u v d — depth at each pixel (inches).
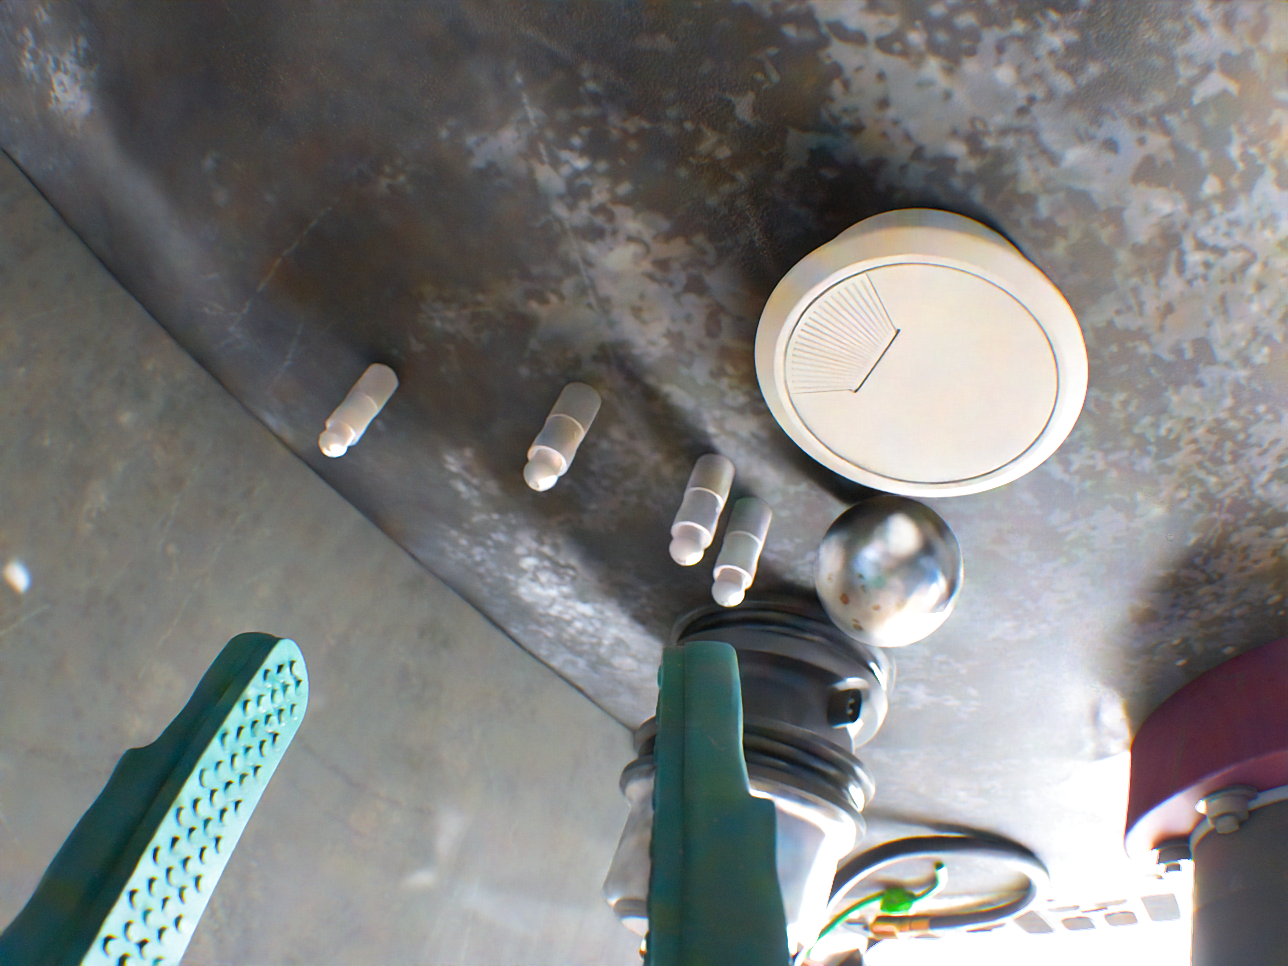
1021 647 10.17
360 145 7.51
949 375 6.25
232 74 7.12
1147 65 4.43
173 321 10.85
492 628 14.25
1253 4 3.73
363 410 9.54
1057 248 6.00
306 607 11.75
